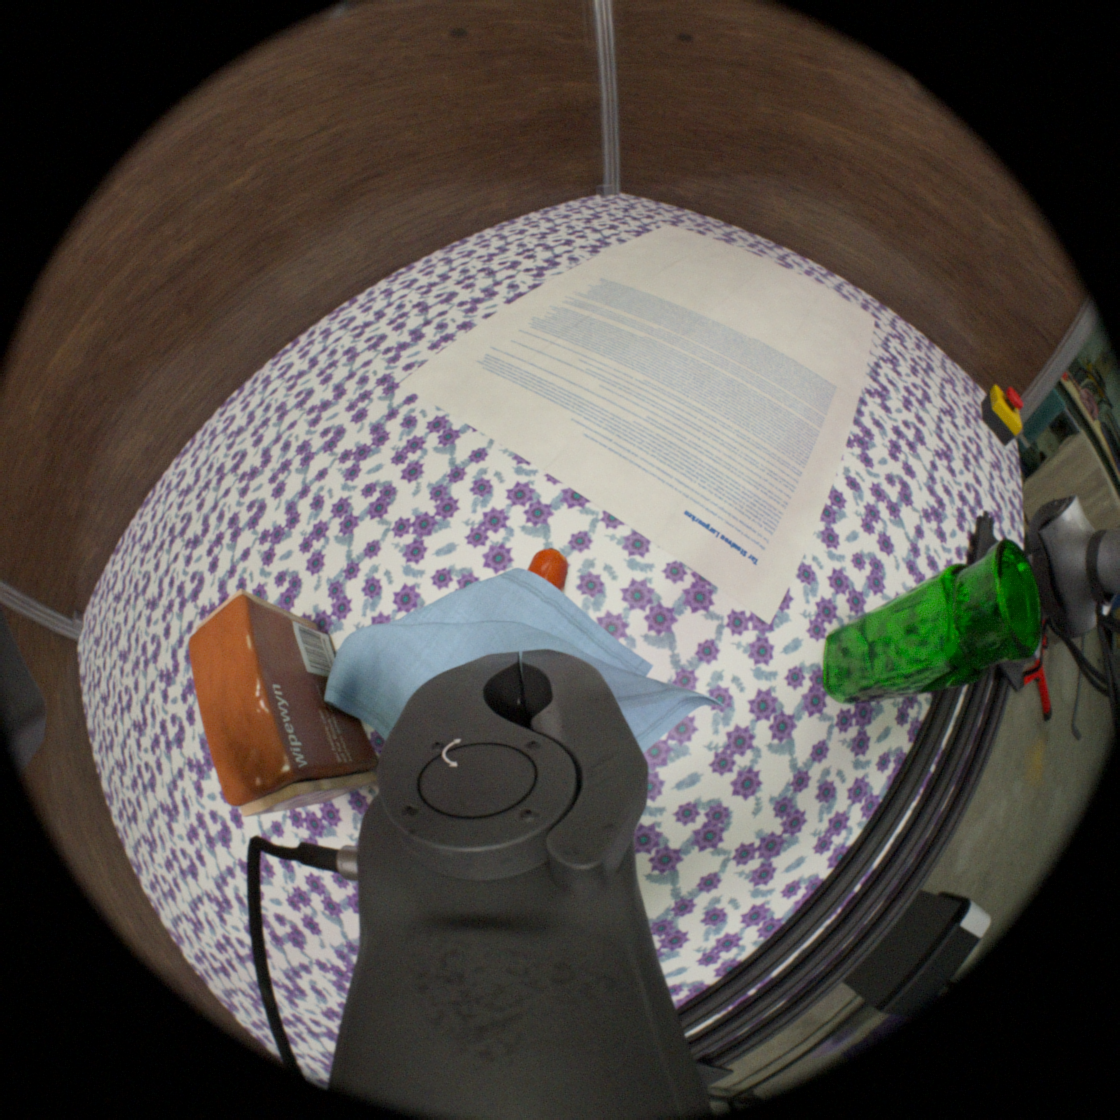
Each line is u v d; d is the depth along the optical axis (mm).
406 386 367
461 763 76
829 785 190
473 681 121
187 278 242
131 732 218
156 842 160
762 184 417
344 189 328
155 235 148
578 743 82
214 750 134
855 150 221
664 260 457
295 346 453
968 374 358
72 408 171
